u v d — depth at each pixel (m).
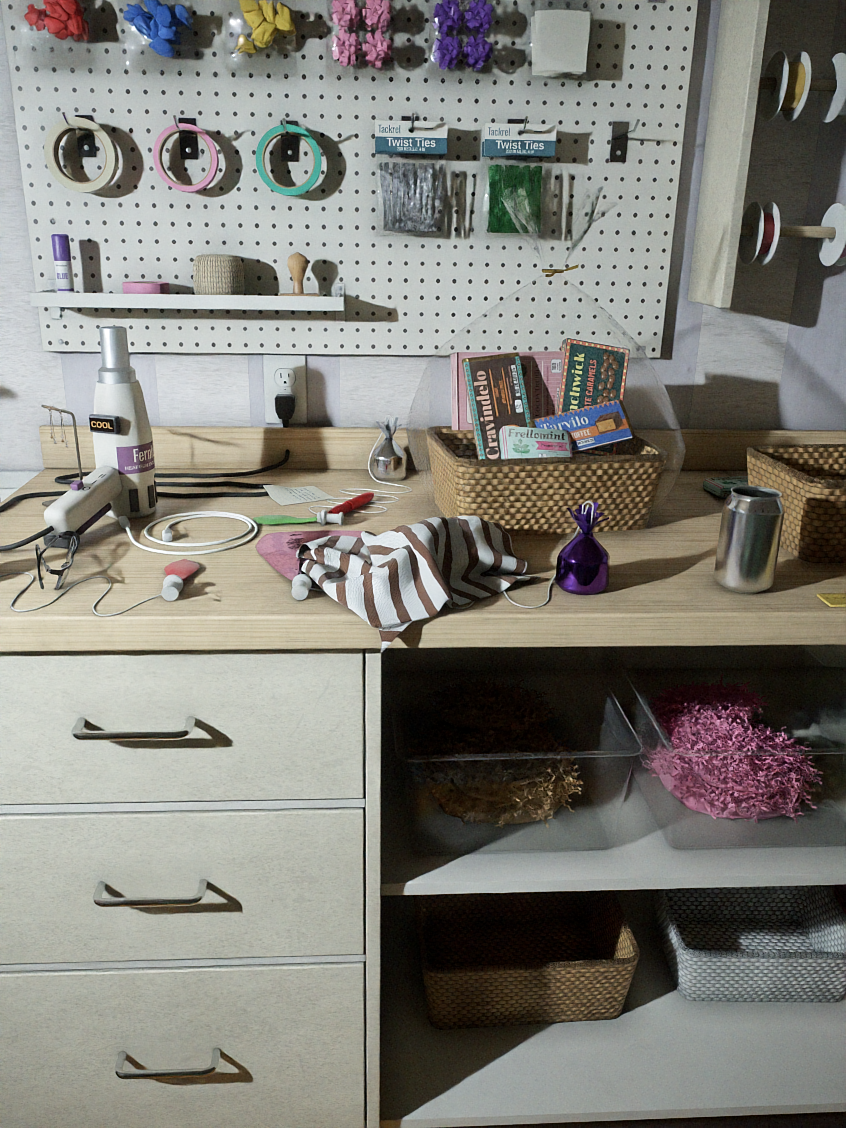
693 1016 1.463
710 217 1.413
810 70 1.289
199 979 1.155
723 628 1.004
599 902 1.589
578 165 1.417
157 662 1.002
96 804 1.063
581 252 1.461
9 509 1.307
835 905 1.554
